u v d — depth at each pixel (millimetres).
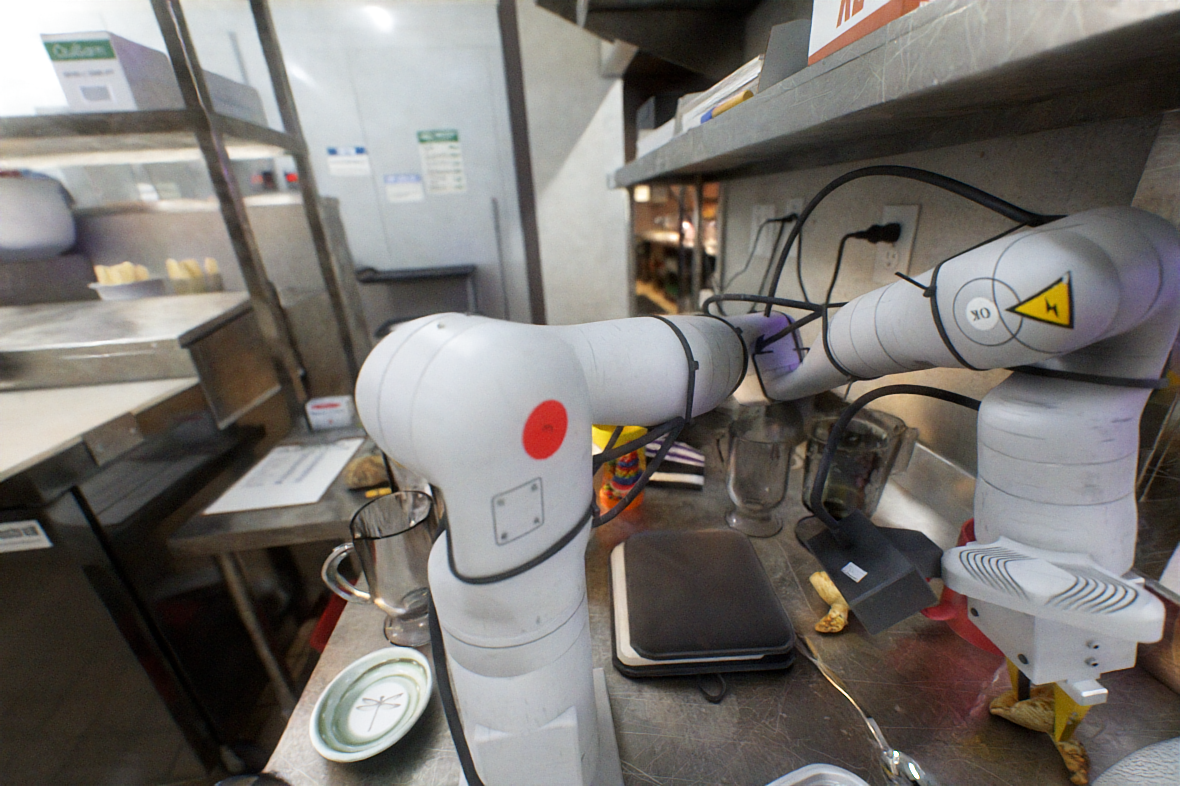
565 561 250
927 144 594
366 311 3631
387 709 396
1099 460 250
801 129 346
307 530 878
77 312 1208
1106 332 233
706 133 531
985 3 199
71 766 910
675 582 487
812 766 292
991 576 271
